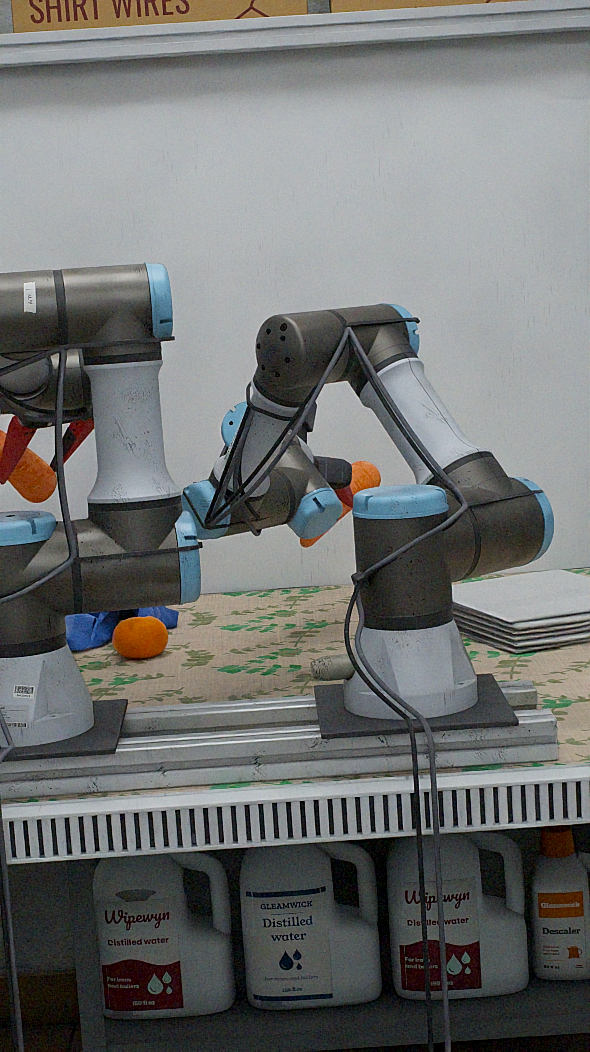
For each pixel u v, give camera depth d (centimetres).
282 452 177.3
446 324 252.9
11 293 164.1
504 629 210.4
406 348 183.6
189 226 249.7
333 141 248.8
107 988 295.0
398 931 294.6
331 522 199.5
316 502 197.0
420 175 249.6
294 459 198.9
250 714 176.2
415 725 164.2
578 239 251.7
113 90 246.9
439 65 247.5
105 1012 296.3
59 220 249.1
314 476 198.2
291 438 177.0
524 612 211.8
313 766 165.6
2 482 208.3
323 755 166.2
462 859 292.0
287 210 249.9
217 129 248.2
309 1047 287.3
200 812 161.6
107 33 241.3
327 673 169.3
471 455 176.8
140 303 165.8
